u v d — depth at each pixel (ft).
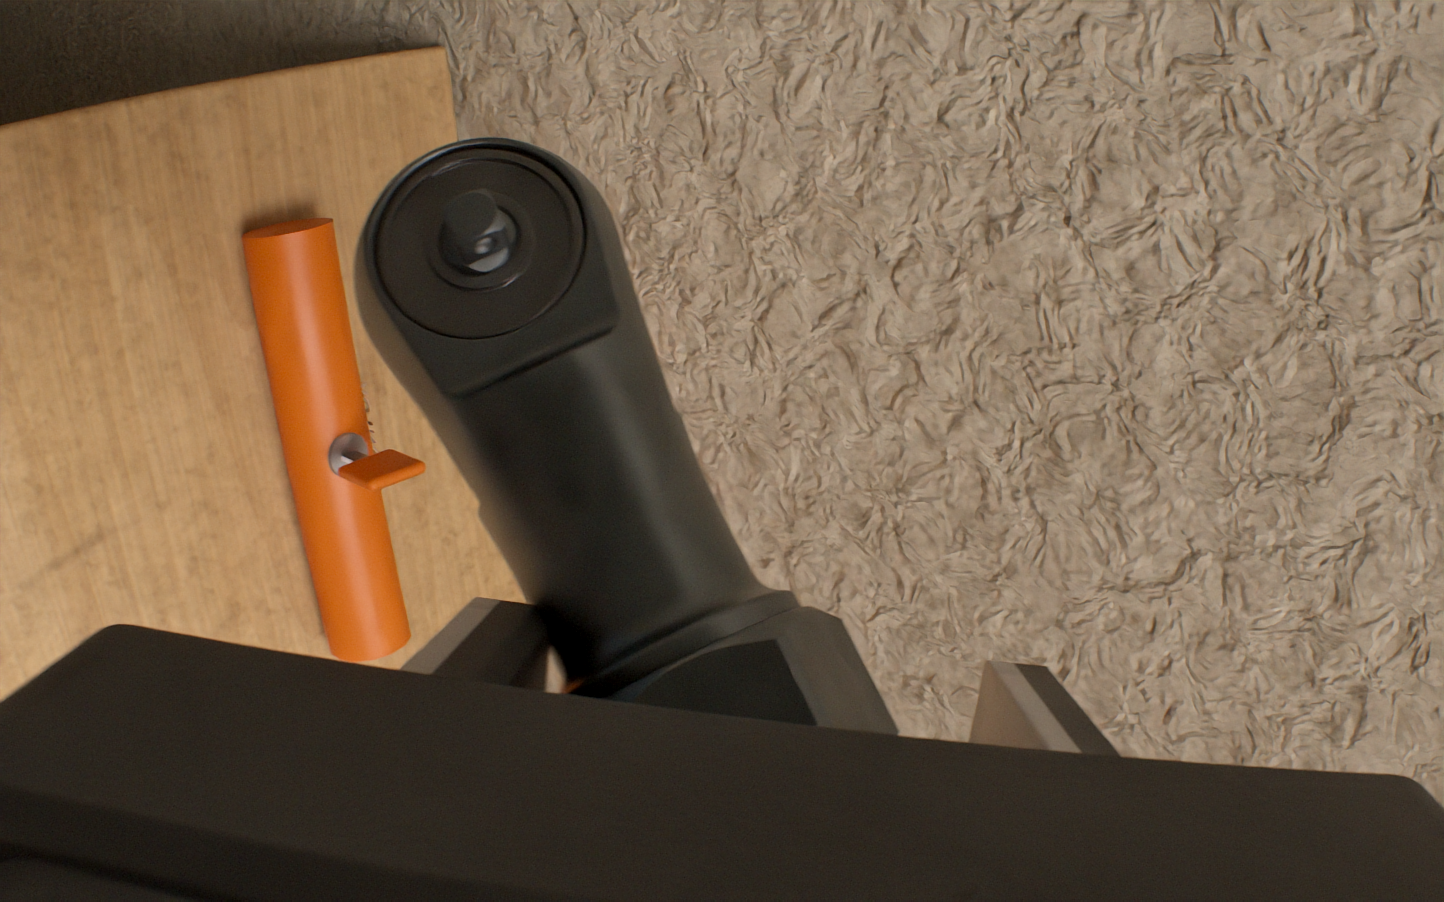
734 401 1.311
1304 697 0.949
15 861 0.167
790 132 1.137
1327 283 0.832
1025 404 1.056
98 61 2.333
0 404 1.113
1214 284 0.897
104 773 0.183
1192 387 0.939
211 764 0.193
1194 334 0.923
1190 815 0.220
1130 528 1.021
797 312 1.207
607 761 0.217
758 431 1.300
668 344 1.354
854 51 1.056
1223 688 1.003
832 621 0.459
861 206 1.109
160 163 1.195
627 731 0.230
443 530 1.578
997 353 1.060
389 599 1.411
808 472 1.269
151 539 1.272
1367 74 0.759
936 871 0.193
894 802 0.215
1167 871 0.198
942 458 1.141
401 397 1.490
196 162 1.226
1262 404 0.900
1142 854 0.204
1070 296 0.990
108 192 1.158
